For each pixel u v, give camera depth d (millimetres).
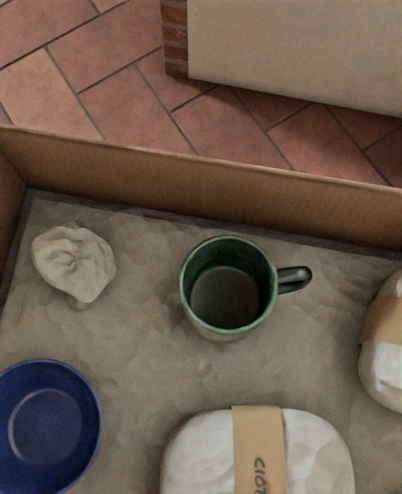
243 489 502
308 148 1350
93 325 629
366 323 590
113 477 584
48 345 624
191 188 600
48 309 635
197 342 623
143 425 600
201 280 633
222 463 511
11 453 575
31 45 1439
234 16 1156
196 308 623
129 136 1361
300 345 621
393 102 1314
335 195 552
